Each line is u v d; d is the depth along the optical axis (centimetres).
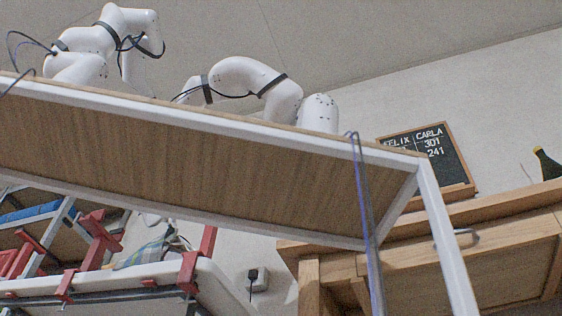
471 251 80.5
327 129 86.6
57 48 92.8
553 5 184.6
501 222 82.4
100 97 64.0
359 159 67.4
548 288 87.0
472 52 207.9
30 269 144.3
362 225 82.8
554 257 78.3
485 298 93.1
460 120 171.4
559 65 170.4
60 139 72.7
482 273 85.0
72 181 80.8
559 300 97.0
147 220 123.0
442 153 159.9
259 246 162.6
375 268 79.9
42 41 224.3
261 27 211.5
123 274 97.3
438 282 88.3
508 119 159.2
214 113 66.6
